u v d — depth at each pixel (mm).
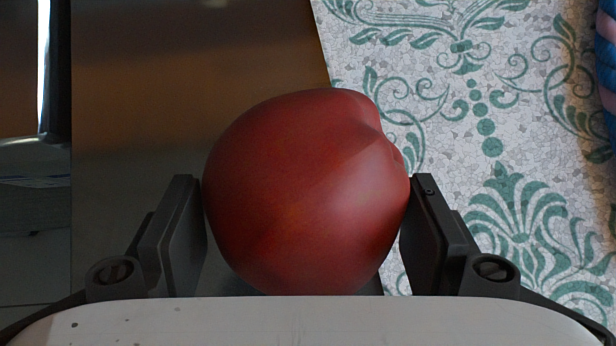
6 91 205
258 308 73
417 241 130
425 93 179
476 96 177
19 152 218
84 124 198
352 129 118
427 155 176
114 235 190
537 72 175
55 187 923
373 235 123
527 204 169
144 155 193
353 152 116
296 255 119
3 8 210
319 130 119
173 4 200
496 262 108
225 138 129
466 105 177
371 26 185
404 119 179
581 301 163
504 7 180
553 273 165
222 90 192
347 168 115
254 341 67
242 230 121
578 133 170
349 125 119
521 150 172
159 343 67
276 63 191
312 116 121
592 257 164
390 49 183
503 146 173
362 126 120
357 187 116
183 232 124
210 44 196
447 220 117
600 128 169
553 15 177
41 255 1122
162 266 111
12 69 206
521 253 167
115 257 108
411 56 182
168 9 200
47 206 920
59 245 1119
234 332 69
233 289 181
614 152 163
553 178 169
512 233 168
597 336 92
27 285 1116
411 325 70
